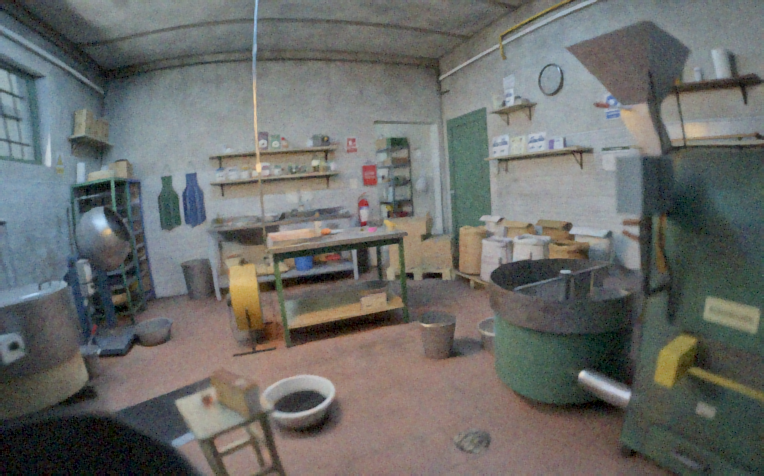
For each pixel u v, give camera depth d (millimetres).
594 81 2747
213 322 3072
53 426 365
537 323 1478
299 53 4311
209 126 3965
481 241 3808
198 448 1340
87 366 1732
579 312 1379
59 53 2119
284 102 4324
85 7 1903
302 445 1452
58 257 2219
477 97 4404
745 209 700
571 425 1445
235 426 974
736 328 743
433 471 1273
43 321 1274
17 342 1091
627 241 2697
